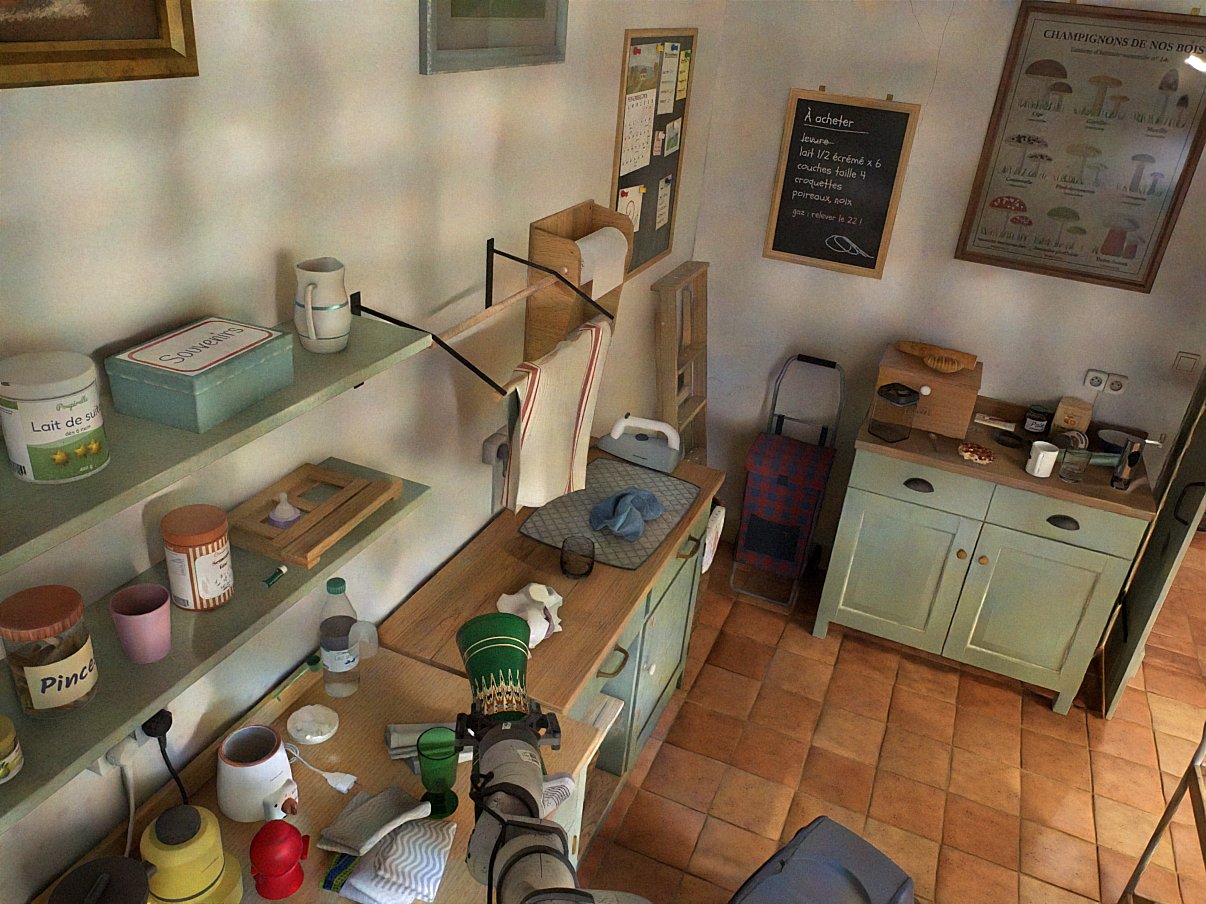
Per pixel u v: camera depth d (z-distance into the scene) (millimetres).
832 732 3156
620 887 2540
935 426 3280
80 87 1108
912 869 2682
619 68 2580
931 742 3156
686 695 3259
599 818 2606
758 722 3164
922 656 3574
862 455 3222
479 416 2320
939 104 3169
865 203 3385
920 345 3368
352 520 1523
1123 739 3258
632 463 2871
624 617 2184
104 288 1210
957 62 3099
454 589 2221
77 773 1074
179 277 1321
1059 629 3198
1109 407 3346
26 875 1338
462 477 2318
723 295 3743
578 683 1966
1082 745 3215
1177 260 3081
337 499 1594
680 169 3260
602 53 2452
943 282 3395
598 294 2449
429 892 1453
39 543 947
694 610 3407
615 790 2703
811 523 3603
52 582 1251
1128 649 3275
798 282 3603
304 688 1835
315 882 1468
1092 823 2902
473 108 1931
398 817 1545
